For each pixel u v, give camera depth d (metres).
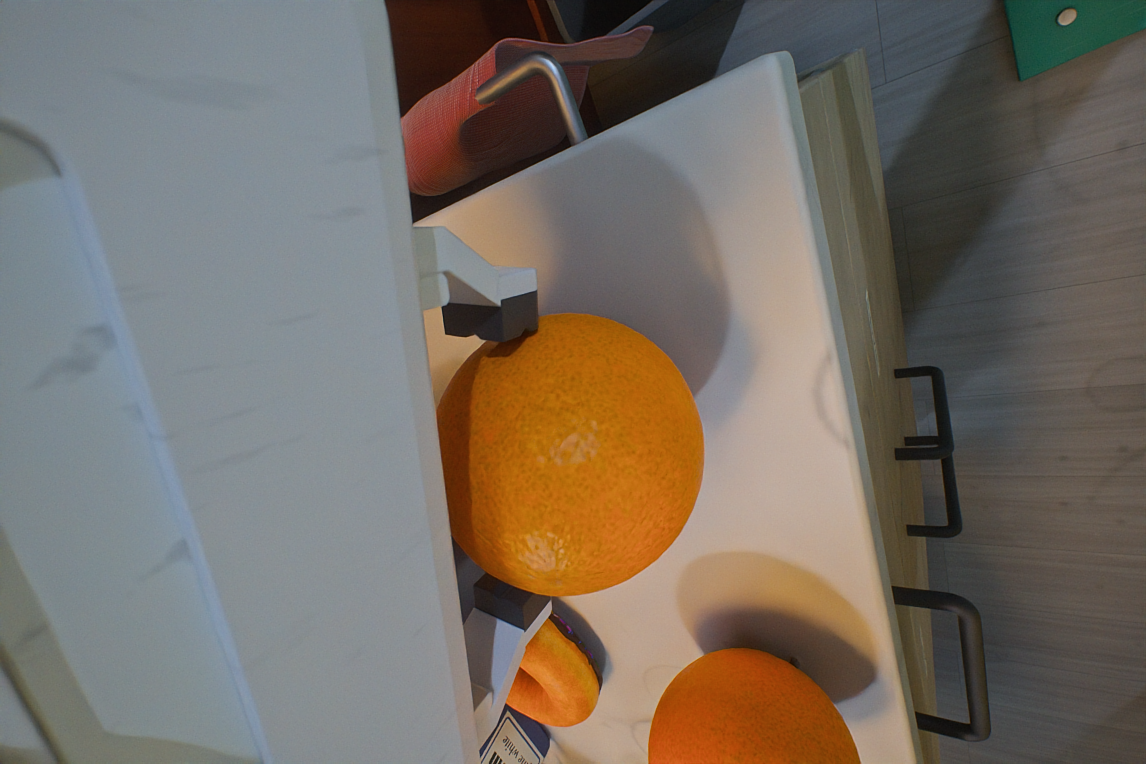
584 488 0.104
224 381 0.053
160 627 0.053
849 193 0.299
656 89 0.853
